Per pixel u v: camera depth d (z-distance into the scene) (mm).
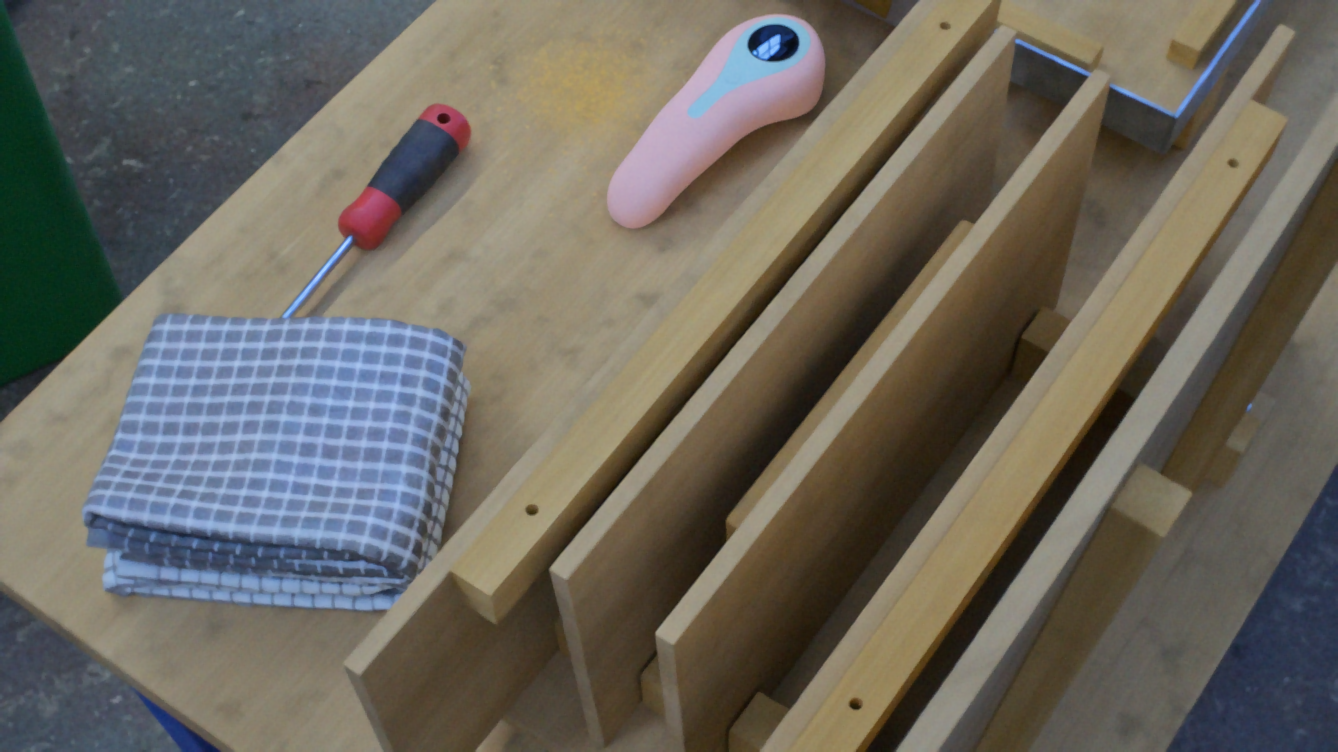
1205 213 799
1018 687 711
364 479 909
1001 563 931
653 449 744
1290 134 1094
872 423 786
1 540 969
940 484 956
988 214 802
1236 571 941
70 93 1867
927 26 860
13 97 1392
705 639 734
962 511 724
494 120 1113
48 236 1541
